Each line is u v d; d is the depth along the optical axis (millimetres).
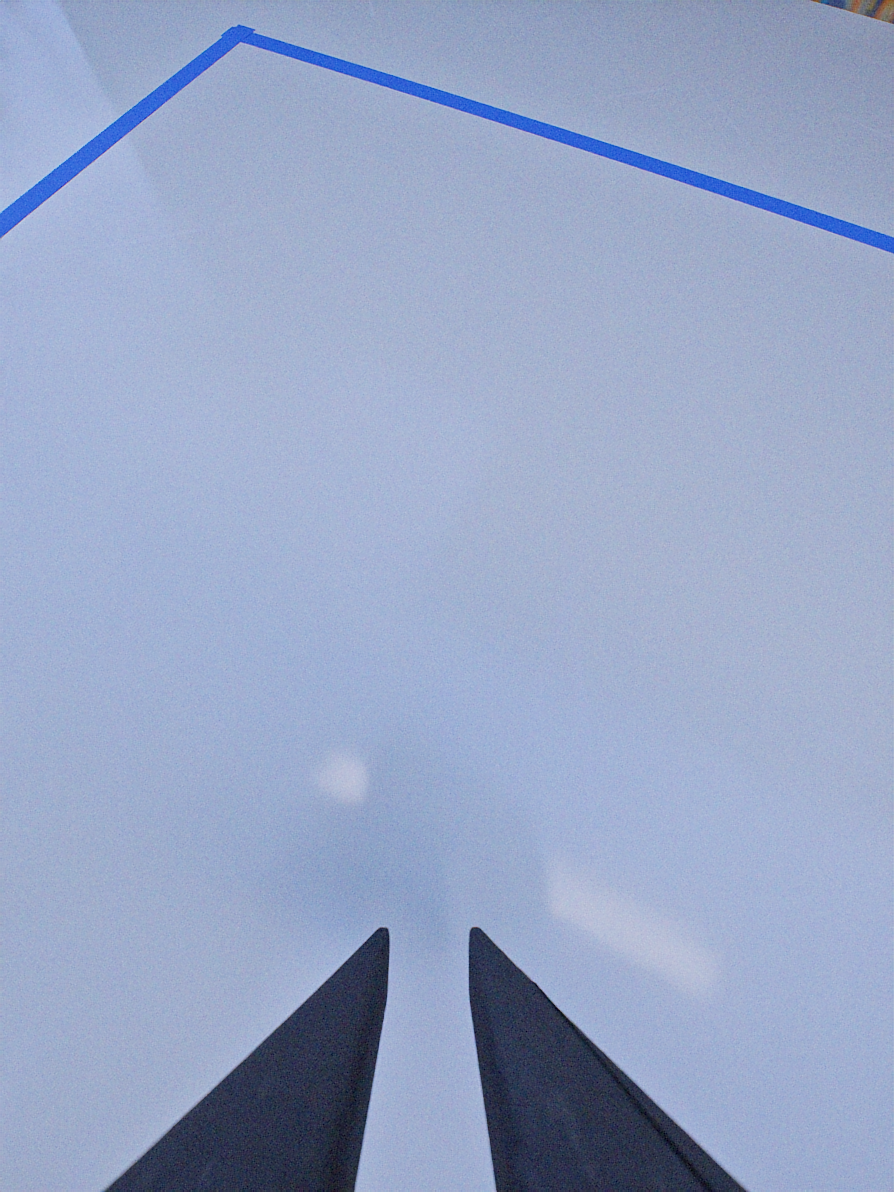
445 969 139
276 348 218
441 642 173
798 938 145
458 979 139
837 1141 128
